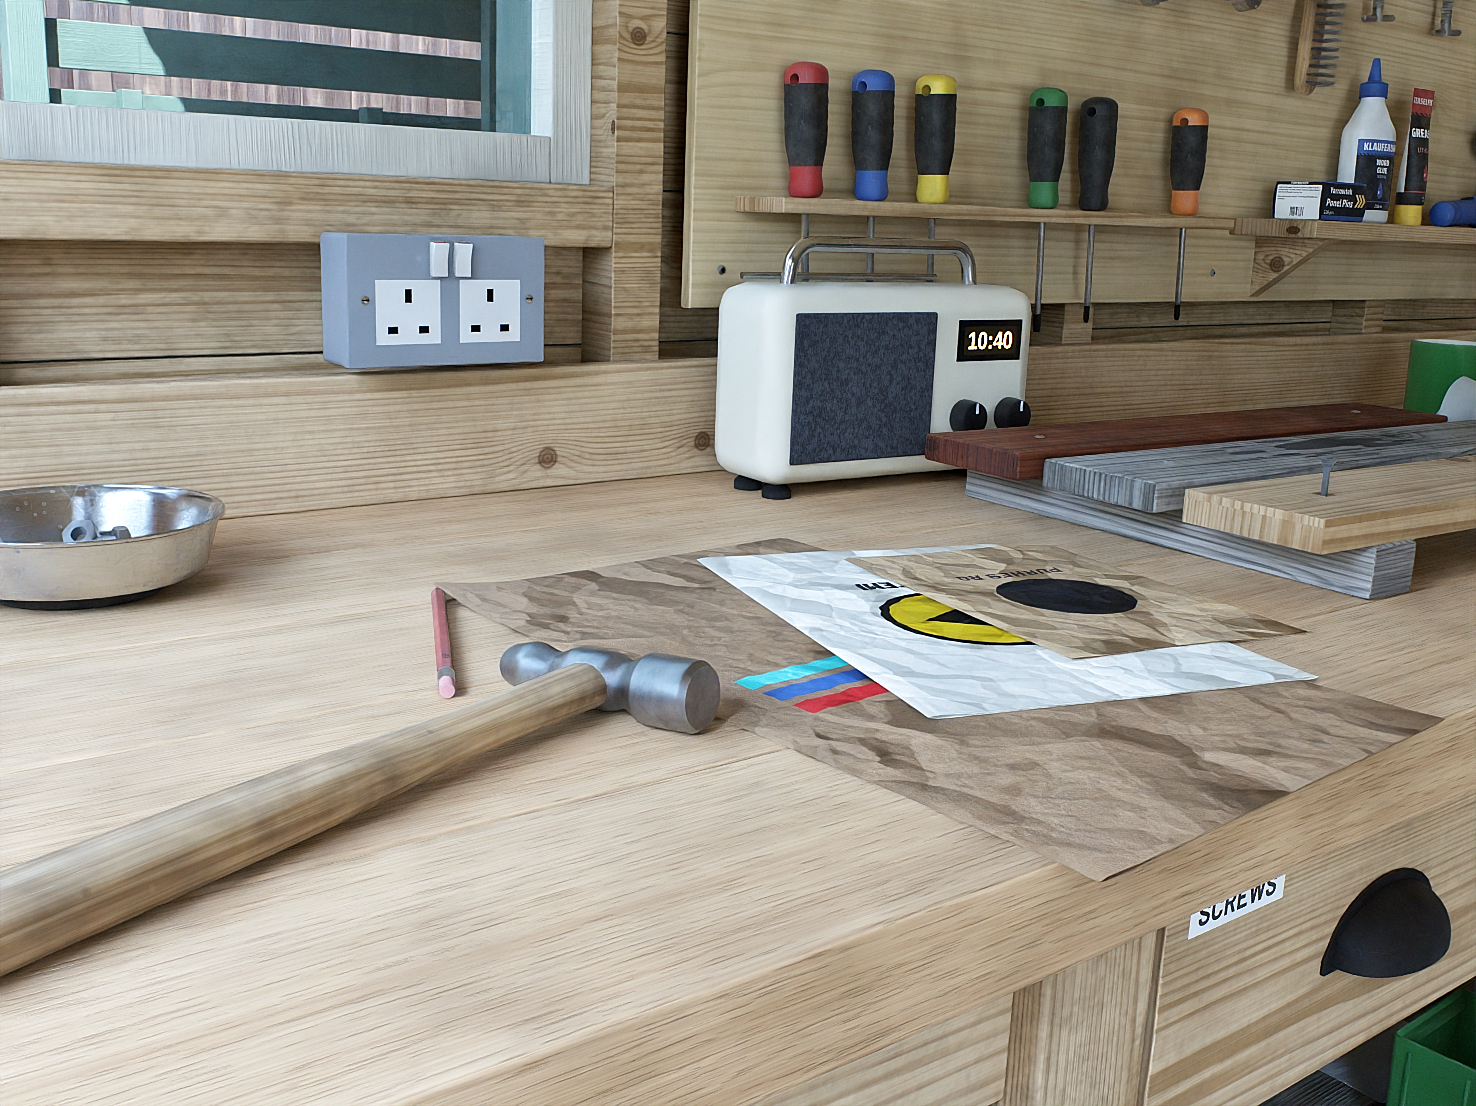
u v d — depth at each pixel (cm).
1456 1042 154.9
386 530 92.9
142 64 301.8
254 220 93.5
